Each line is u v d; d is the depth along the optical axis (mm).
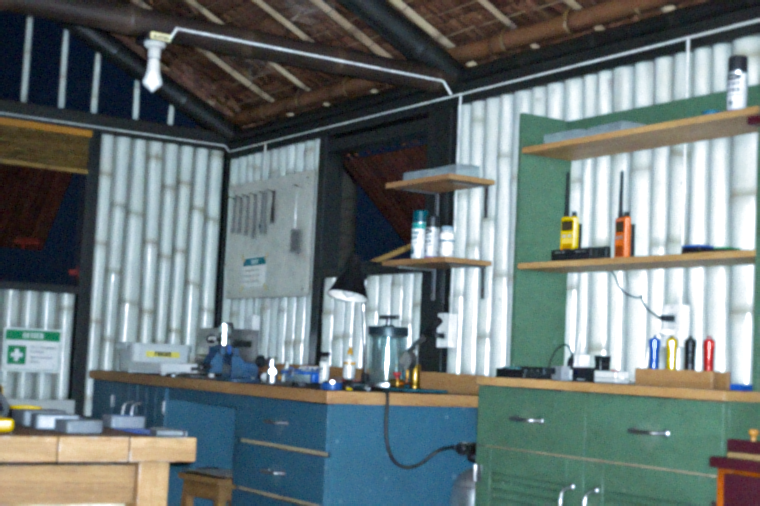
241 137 6134
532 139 3977
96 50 5885
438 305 4628
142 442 2341
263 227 5756
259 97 6103
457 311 4555
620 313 3868
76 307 5780
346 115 5289
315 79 5662
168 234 6032
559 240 4019
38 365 5638
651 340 3311
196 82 6182
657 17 3847
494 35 4560
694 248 3343
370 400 4074
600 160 3985
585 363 3848
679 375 3193
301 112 6082
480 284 4447
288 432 4198
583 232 4024
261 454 4340
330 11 5003
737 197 3502
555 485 3523
